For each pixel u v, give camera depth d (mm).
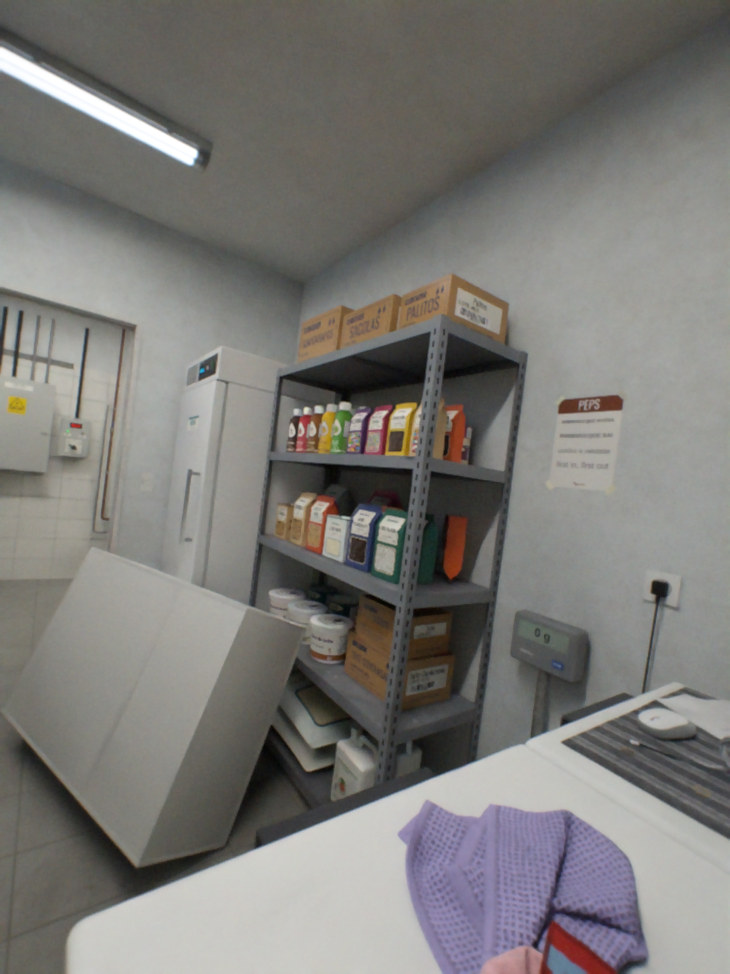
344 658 1896
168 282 2703
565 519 1449
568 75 1437
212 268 2845
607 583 1324
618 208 1405
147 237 2619
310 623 2024
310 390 2515
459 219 1981
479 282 1849
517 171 1743
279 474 2446
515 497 1610
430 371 1373
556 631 1337
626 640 1268
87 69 1641
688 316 1219
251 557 2390
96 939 346
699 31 1262
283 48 1466
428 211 2160
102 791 1445
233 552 2330
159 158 2078
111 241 2517
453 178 1969
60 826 1526
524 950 348
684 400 1208
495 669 1609
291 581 2543
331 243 2635
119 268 2550
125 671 1645
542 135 1664
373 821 504
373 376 2194
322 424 2018
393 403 2240
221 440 2262
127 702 1567
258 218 2469
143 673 1595
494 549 1655
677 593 1171
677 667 1163
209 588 2272
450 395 1923
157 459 2748
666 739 764
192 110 1771
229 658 1454
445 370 1929
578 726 786
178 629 1608
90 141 2021
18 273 2293
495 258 1792
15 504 4142
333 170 2013
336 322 2049
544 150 1651
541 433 1549
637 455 1291
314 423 2093
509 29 1320
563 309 1526
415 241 2220
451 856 457
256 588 2360
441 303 1482
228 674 1458
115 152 2074
